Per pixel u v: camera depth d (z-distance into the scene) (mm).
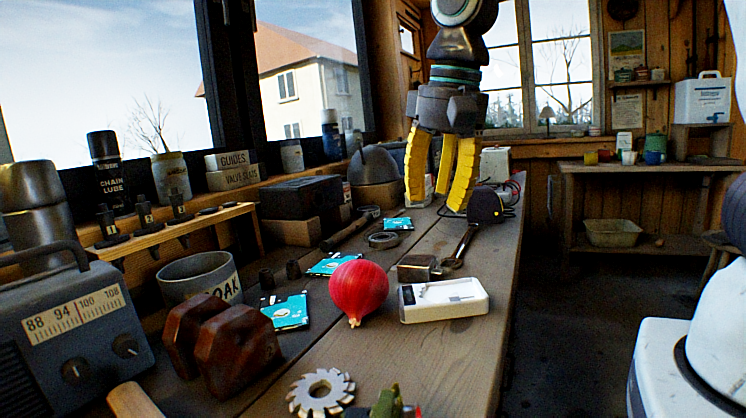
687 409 215
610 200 2133
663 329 316
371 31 1541
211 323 262
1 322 194
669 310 1476
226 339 261
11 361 198
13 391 197
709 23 1567
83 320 247
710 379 223
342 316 397
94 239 440
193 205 610
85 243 427
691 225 1906
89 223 491
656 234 1896
